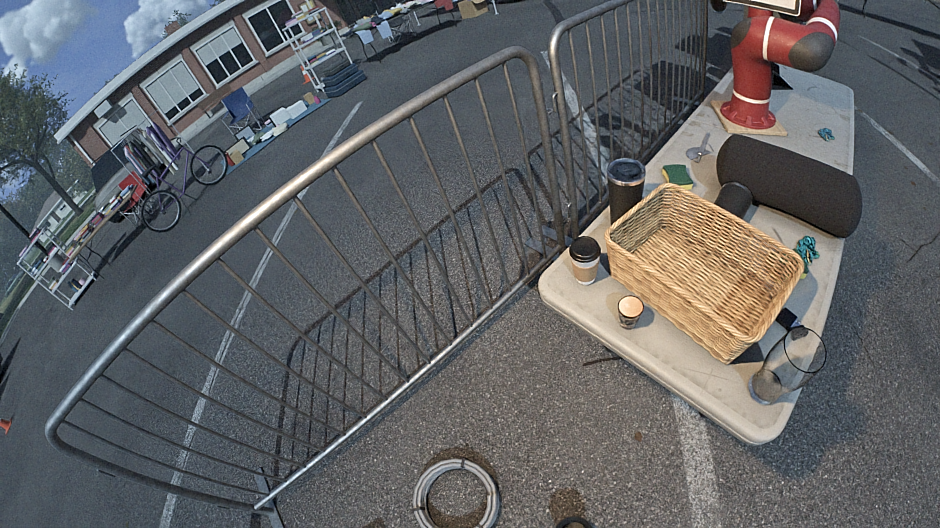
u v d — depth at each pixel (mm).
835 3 488
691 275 654
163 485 839
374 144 817
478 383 1443
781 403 427
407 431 1394
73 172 34157
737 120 882
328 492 1296
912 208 987
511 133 2686
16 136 10471
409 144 3127
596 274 719
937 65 1443
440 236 2132
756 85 765
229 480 1448
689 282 641
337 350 1807
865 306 923
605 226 821
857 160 1351
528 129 2651
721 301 592
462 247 2008
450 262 1961
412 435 1375
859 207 451
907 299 806
